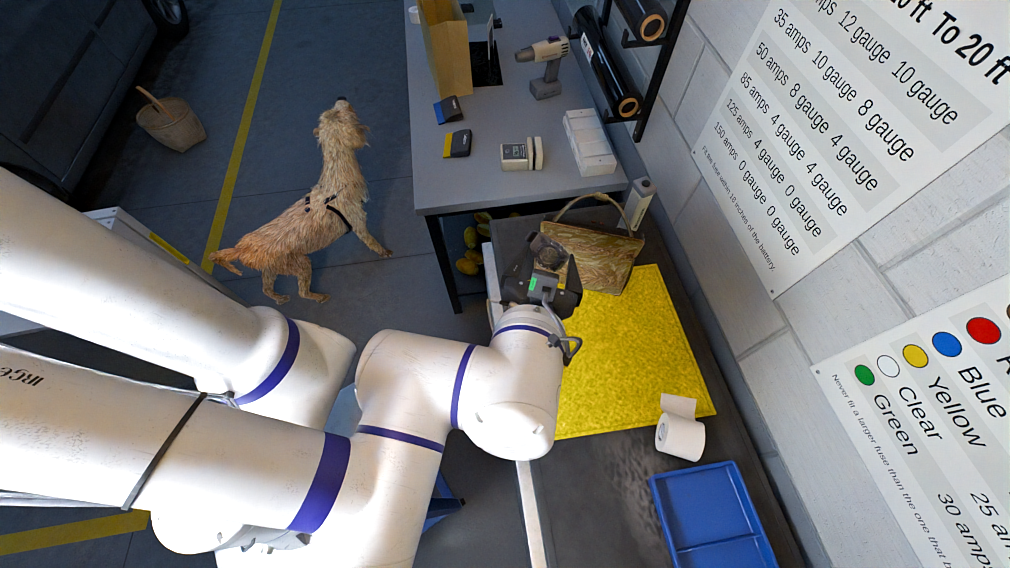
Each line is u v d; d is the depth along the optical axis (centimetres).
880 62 50.8
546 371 43.4
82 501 30.1
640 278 105.7
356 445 38.7
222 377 55.6
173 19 333.6
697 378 91.9
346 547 34.4
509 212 215.4
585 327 98.5
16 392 25.8
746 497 77.2
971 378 45.9
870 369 58.1
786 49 64.6
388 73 316.7
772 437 82.1
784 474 80.1
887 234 53.5
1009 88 39.4
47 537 158.9
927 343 50.0
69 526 160.7
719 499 79.5
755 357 83.8
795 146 65.5
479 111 153.8
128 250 43.7
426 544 157.4
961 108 43.3
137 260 44.2
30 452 25.4
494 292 109.7
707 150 89.1
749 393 87.5
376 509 36.0
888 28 49.3
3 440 24.8
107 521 161.6
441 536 158.8
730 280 88.5
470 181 135.1
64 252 37.9
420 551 156.3
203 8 368.8
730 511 78.4
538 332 46.9
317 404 66.4
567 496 80.2
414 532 37.8
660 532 77.0
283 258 175.3
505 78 164.5
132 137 279.0
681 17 90.9
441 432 42.3
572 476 82.0
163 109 245.7
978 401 45.6
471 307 210.7
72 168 226.9
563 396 89.9
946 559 51.5
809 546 76.1
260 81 311.6
